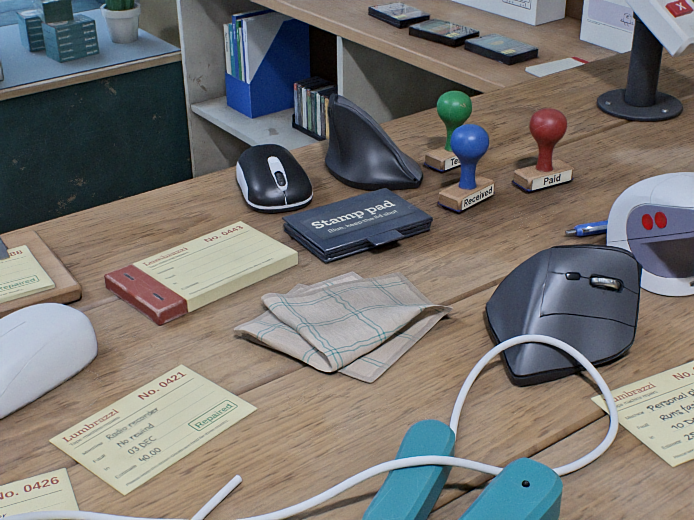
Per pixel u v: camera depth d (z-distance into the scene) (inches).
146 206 35.46
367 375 26.48
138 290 29.58
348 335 27.36
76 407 25.57
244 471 23.39
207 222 34.35
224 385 26.31
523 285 27.35
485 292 30.18
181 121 105.02
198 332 28.49
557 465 23.47
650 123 41.66
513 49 67.36
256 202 34.68
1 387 24.87
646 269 29.95
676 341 27.82
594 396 25.71
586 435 24.40
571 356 26.40
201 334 28.40
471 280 30.82
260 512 22.22
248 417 25.12
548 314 26.53
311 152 39.43
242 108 98.03
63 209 100.86
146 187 105.61
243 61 95.63
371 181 36.08
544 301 26.60
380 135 36.19
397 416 25.09
